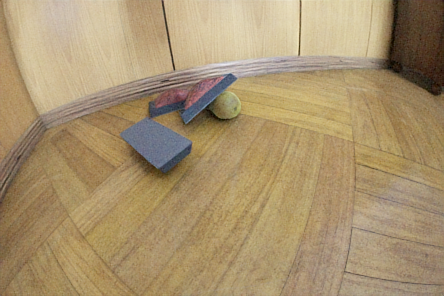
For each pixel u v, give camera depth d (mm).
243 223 219
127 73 525
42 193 265
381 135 320
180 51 534
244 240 200
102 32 420
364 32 622
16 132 351
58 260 165
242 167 295
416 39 500
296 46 614
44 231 198
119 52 477
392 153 273
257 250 188
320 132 347
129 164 321
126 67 512
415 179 214
